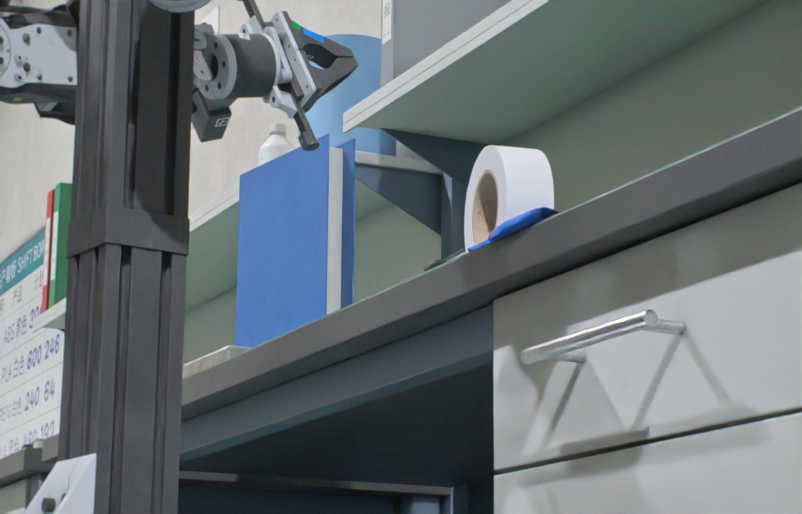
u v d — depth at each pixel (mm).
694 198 1229
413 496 3048
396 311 1632
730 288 1223
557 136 2882
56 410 5403
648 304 1311
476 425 2261
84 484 1178
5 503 2931
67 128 5719
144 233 1234
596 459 1351
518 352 1474
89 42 1298
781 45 2382
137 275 1227
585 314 1387
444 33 2864
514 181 1578
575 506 1371
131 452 1201
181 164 1262
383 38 2852
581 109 2824
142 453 1205
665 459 1271
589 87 2758
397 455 2554
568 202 2829
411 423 2250
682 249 1279
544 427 1424
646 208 1281
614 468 1328
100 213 1229
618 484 1321
